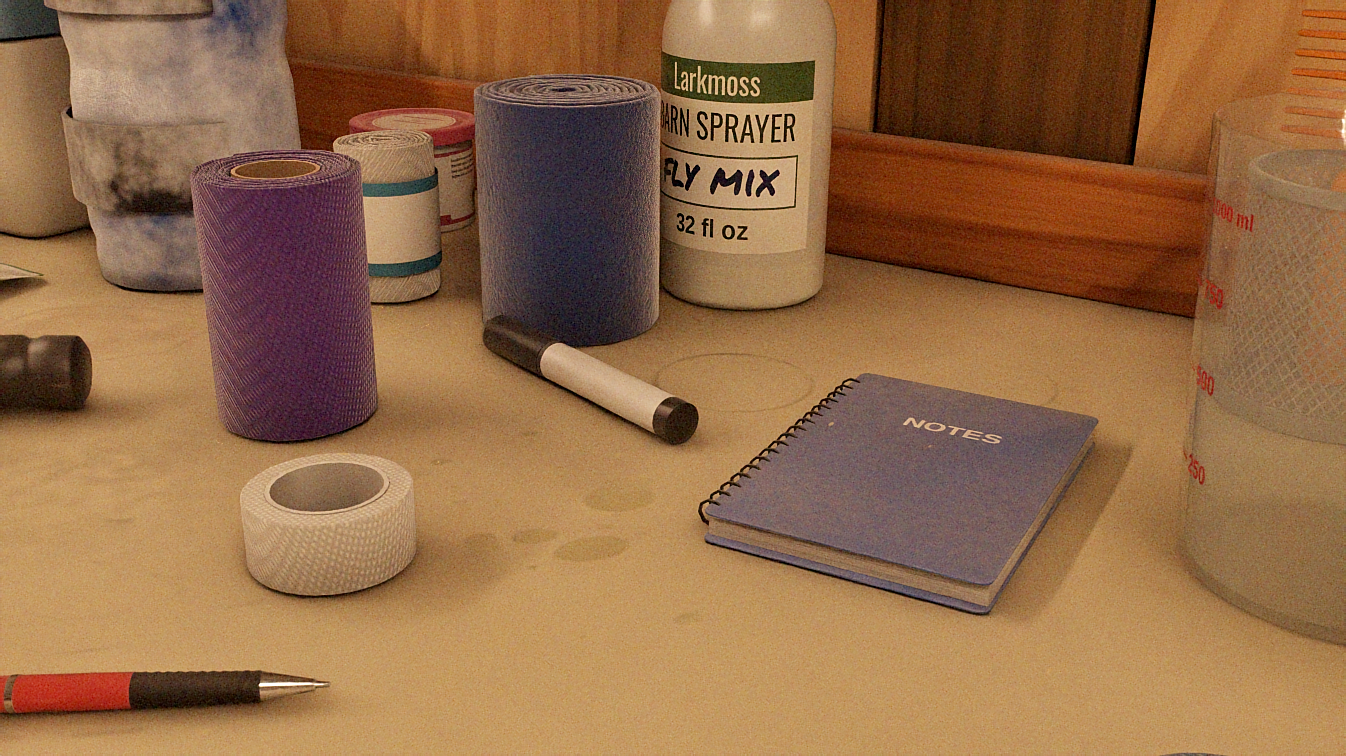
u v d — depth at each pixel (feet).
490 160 2.045
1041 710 1.246
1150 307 2.295
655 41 2.721
